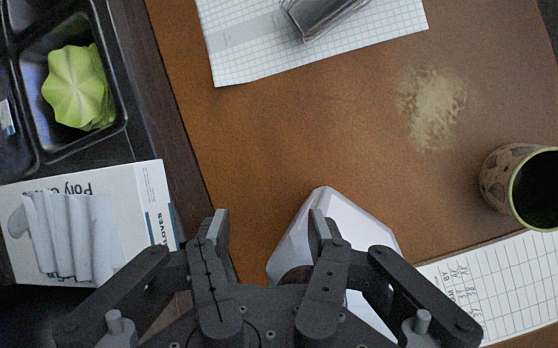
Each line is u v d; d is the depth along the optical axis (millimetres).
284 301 105
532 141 330
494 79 331
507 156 300
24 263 363
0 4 376
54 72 377
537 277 343
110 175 309
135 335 99
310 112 385
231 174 422
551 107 319
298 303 104
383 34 352
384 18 349
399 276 116
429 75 347
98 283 308
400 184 373
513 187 337
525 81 322
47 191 314
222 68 399
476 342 84
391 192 377
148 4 415
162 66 419
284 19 376
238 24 390
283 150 400
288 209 411
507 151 309
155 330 300
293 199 407
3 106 390
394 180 374
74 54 366
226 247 170
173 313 333
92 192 317
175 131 403
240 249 436
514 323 357
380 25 351
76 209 311
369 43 357
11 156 406
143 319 116
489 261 355
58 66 373
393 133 366
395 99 360
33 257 357
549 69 313
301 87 384
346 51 365
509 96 329
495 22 321
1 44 380
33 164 392
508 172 281
